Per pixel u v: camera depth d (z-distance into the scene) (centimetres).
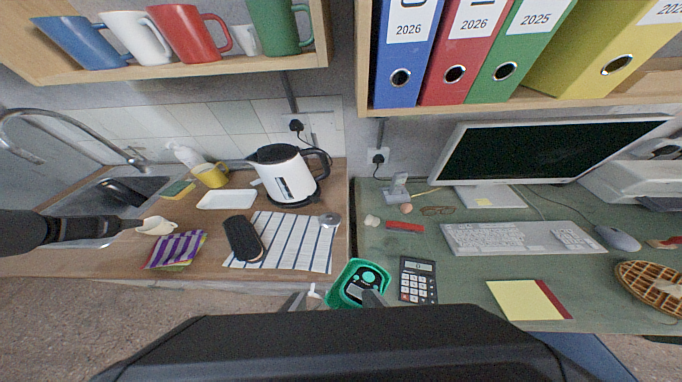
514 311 46.4
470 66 30.2
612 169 68.4
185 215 59.8
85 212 73.1
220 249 49.5
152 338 101.6
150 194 89.4
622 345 88.1
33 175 69.5
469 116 64.3
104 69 40.0
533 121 48.4
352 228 148.1
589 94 33.5
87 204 73.8
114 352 98.0
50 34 34.6
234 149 79.6
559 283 51.1
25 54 36.2
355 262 16.1
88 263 48.8
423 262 55.7
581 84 32.2
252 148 78.8
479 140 53.2
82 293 122.5
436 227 67.1
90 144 79.1
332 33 45.0
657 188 63.3
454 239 61.6
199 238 51.2
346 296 12.2
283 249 48.2
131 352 97.6
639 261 52.6
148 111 65.0
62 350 100.1
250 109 63.4
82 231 31.2
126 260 48.8
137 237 54.3
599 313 45.6
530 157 58.4
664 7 24.0
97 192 76.9
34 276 47.0
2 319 113.6
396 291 52.1
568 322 44.6
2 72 55.6
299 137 69.0
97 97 61.6
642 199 64.1
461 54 28.8
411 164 85.7
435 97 34.6
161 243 49.6
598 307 46.5
